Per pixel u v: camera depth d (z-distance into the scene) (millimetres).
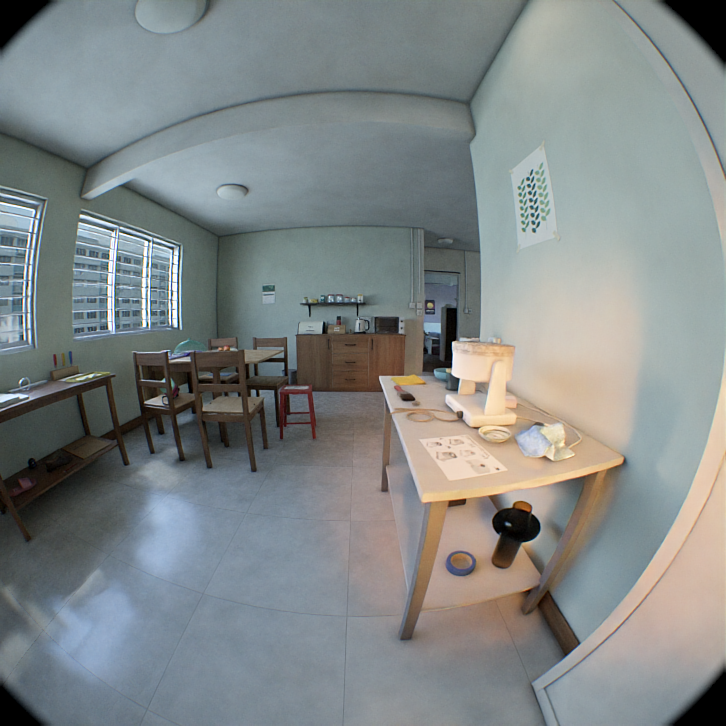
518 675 375
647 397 424
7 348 818
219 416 1710
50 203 912
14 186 493
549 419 795
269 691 393
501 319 1270
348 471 1863
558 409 819
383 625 700
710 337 225
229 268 4116
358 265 4120
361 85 1091
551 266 825
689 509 167
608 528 472
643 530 343
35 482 751
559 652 397
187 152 1251
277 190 2628
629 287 470
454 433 744
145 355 1679
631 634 153
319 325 3998
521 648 481
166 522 1119
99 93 511
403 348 3890
